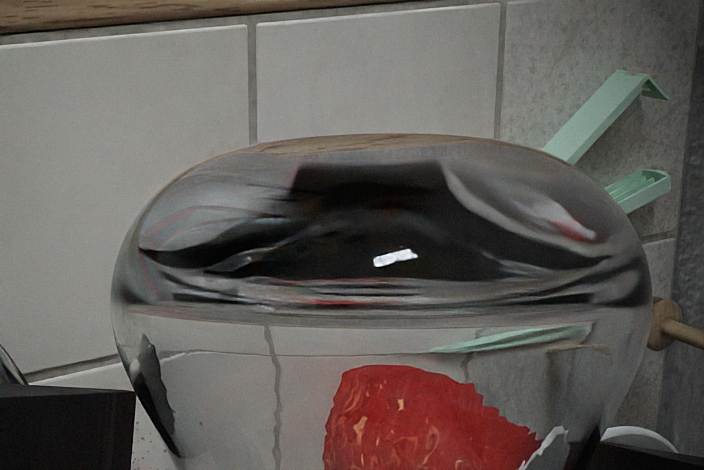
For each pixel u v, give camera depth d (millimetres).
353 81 386
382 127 397
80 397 115
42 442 105
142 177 357
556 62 428
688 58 462
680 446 519
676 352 512
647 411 507
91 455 120
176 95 356
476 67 410
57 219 347
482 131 419
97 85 342
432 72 401
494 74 415
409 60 395
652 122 461
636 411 503
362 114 391
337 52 380
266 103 372
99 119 345
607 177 457
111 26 341
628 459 117
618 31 439
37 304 351
